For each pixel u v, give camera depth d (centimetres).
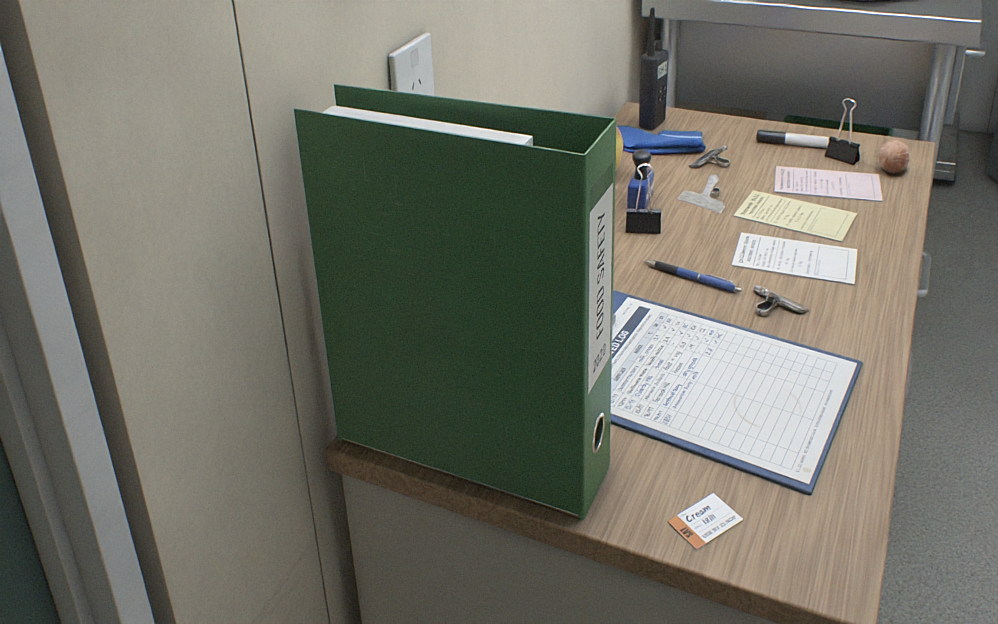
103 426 74.6
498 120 81.6
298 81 86.5
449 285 82.3
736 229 132.5
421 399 89.7
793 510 86.6
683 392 101.1
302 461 96.8
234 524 87.8
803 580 79.7
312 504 100.0
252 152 82.0
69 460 67.8
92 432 68.7
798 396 99.7
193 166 75.5
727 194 141.9
